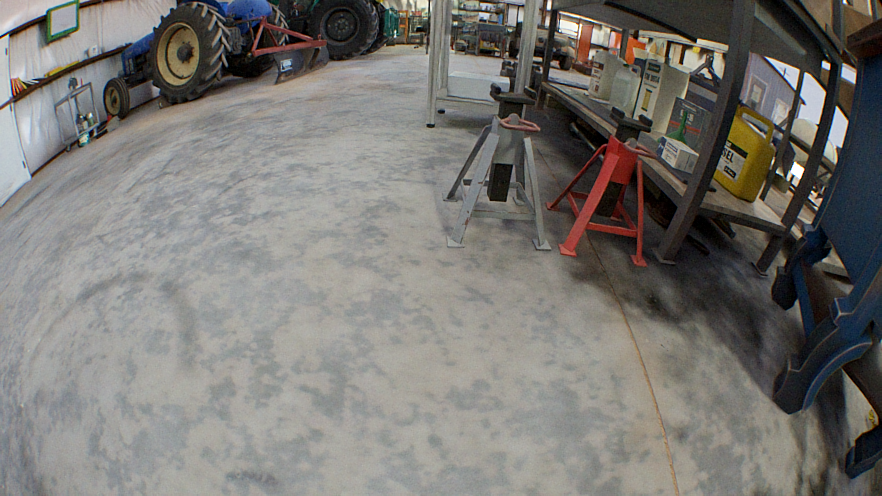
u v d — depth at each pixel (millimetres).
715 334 526
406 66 3661
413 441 387
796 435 278
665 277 673
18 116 1031
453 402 436
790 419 314
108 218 777
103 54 2181
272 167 1038
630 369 475
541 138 1425
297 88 2414
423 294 602
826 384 335
